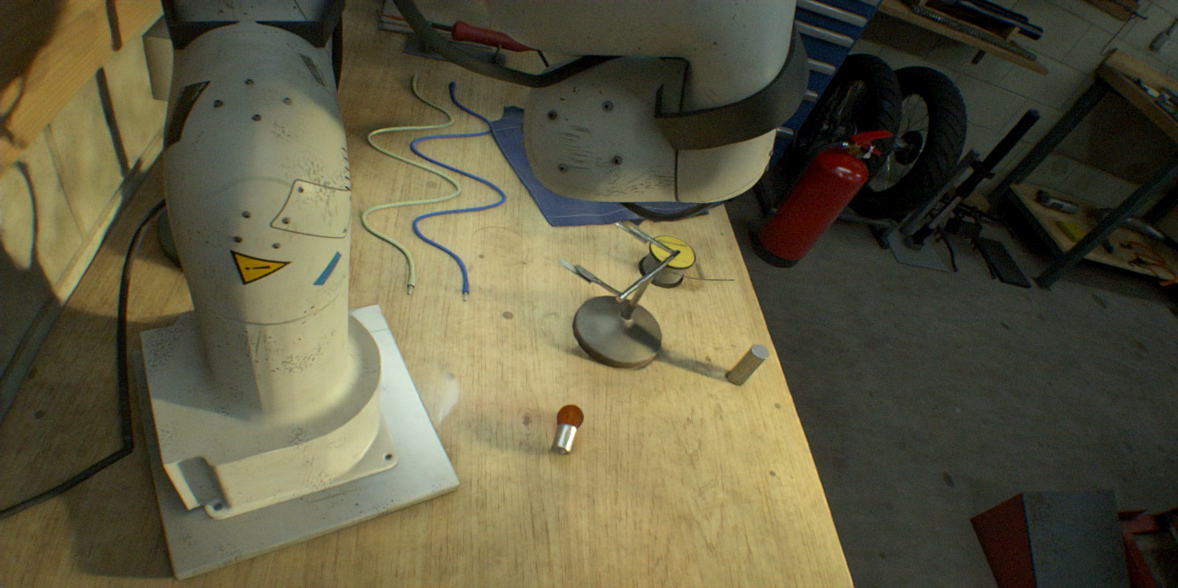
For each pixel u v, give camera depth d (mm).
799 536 517
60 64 355
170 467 329
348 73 785
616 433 533
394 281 574
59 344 431
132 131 524
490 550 434
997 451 1805
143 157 557
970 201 2779
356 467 429
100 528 361
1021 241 2878
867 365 1893
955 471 1695
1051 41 2297
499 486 469
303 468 385
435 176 695
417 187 673
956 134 1963
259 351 313
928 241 2550
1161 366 2518
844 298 2096
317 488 411
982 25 2121
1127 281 3011
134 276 492
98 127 463
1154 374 2448
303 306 299
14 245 375
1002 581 1454
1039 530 1426
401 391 486
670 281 680
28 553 334
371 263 581
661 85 280
